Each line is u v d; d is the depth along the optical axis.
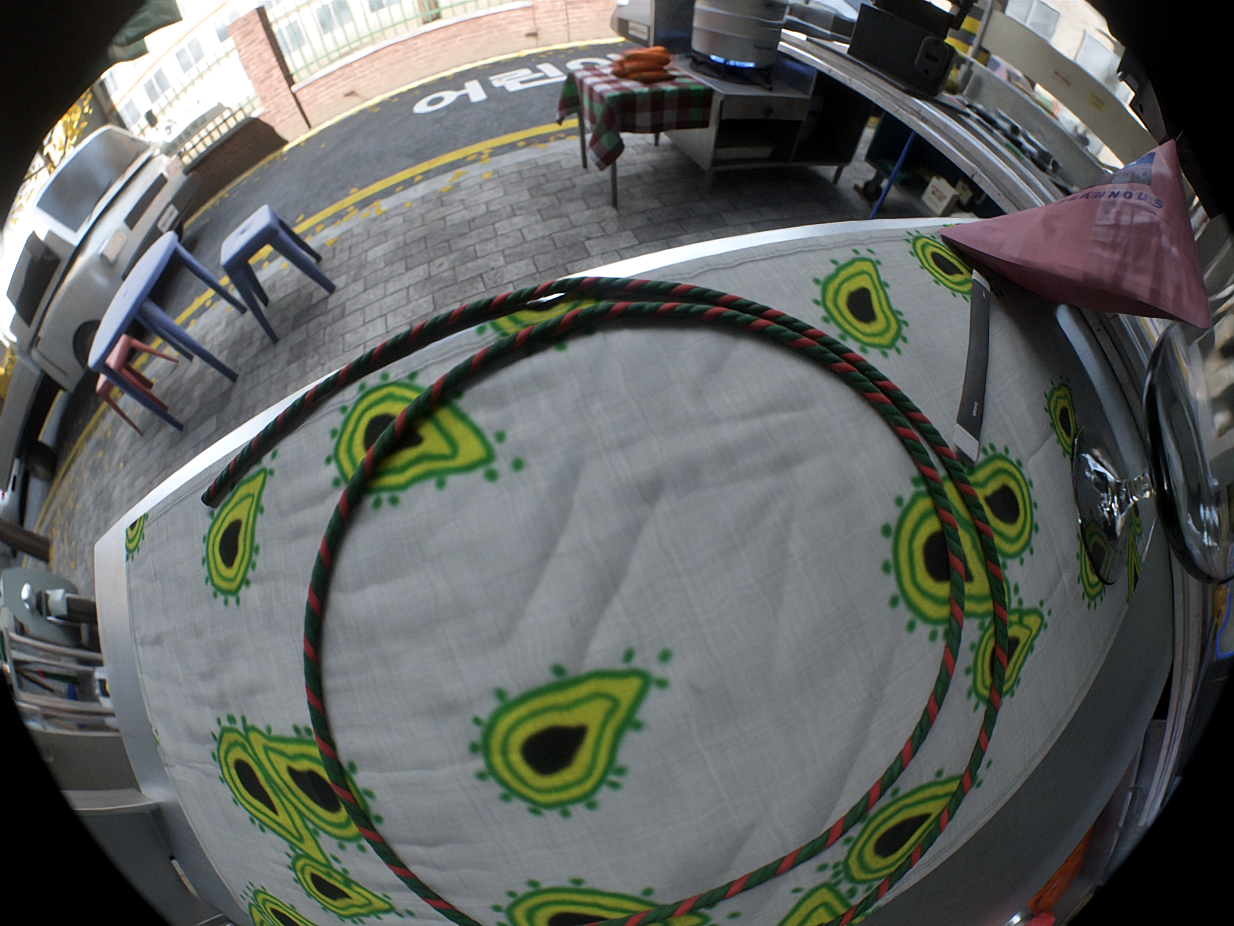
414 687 0.080
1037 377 0.112
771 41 0.863
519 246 1.383
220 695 0.072
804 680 0.080
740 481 0.099
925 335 0.116
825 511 0.095
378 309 1.301
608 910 0.056
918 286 0.126
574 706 0.080
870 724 0.074
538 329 0.110
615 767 0.074
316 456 0.103
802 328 0.110
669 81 1.030
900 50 0.164
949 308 0.122
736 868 0.061
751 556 0.092
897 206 1.568
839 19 0.686
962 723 0.070
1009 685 0.071
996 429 0.103
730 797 0.070
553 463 0.101
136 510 0.095
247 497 0.098
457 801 0.069
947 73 0.159
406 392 0.110
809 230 0.136
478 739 0.076
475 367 0.108
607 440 0.102
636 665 0.084
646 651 0.085
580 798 0.071
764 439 0.102
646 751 0.076
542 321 0.117
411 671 0.082
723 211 1.455
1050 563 0.084
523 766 0.074
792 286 0.122
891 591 0.087
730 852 0.063
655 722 0.078
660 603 0.088
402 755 0.073
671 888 0.059
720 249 0.130
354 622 0.086
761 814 0.067
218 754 0.062
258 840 0.050
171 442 1.133
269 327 1.214
